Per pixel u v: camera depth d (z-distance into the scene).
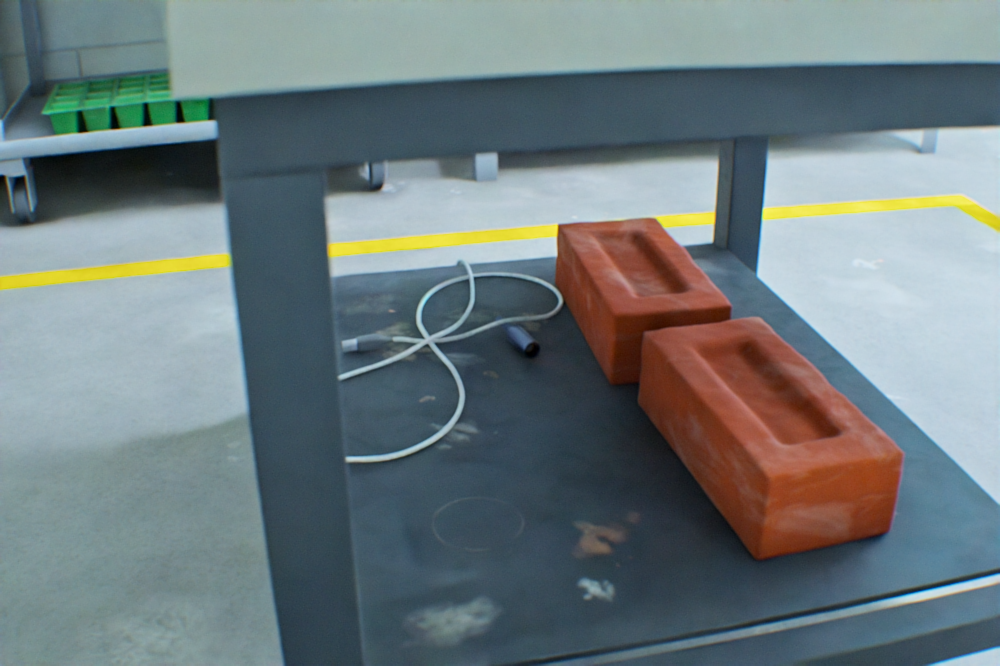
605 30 0.408
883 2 0.426
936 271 1.508
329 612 0.514
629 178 1.883
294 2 0.380
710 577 0.671
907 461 0.783
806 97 0.452
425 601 0.655
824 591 0.654
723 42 0.420
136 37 2.061
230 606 0.884
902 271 1.508
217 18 0.376
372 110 0.417
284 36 0.384
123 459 1.087
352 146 0.421
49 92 2.018
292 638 0.516
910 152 2.041
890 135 2.146
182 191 1.855
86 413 1.171
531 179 1.880
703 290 0.908
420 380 0.907
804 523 0.680
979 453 1.075
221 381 1.236
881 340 1.312
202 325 1.370
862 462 0.671
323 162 0.421
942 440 1.100
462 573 0.679
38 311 1.416
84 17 2.022
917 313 1.381
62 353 1.303
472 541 0.709
